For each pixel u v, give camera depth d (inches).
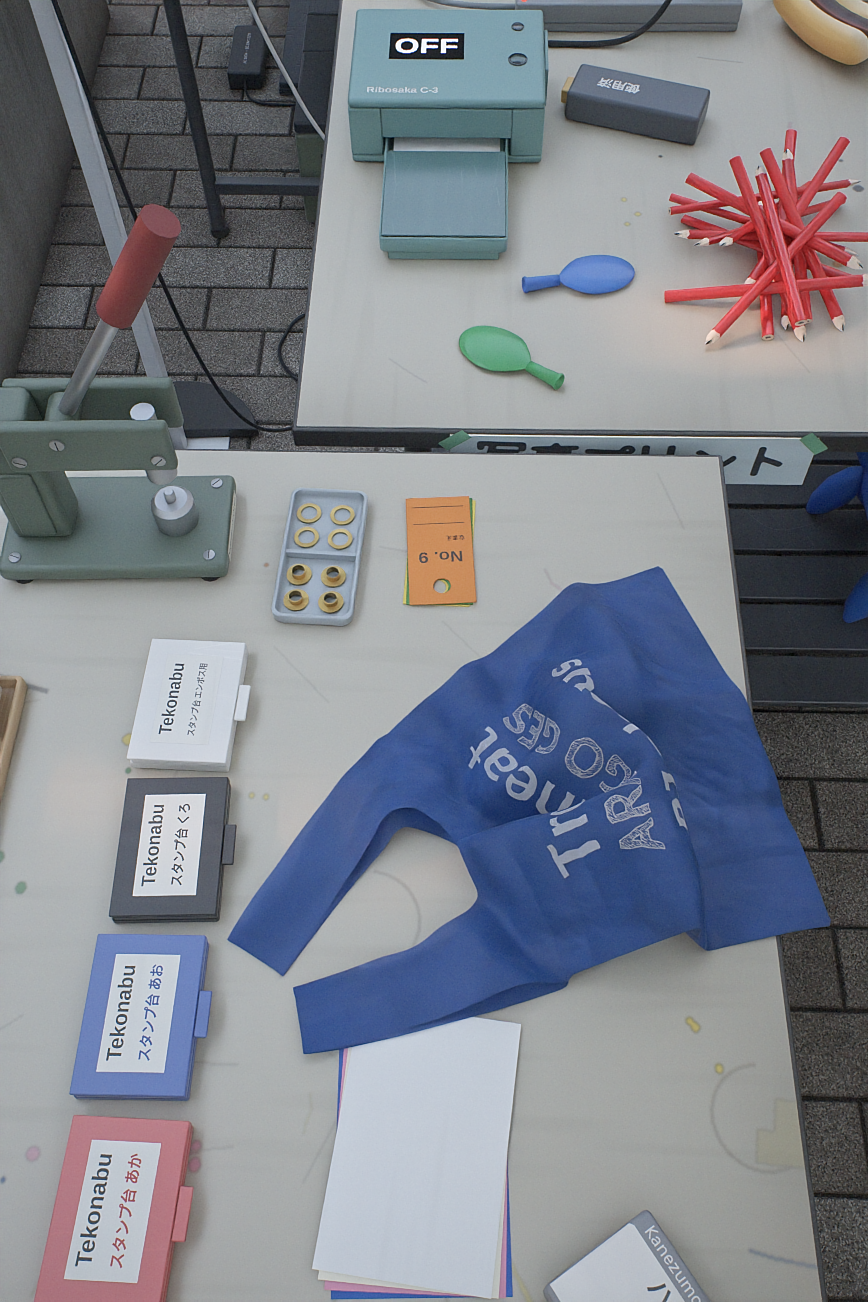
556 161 45.93
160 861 31.10
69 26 87.65
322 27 83.20
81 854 31.90
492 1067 28.92
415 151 44.61
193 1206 27.57
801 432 39.08
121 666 34.81
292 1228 27.32
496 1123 28.29
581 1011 29.69
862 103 47.42
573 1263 26.91
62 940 30.73
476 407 39.72
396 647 35.05
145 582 36.30
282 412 76.17
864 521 65.49
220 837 31.43
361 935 30.70
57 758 33.34
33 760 33.31
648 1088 28.76
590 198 44.85
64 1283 26.27
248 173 87.78
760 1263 26.89
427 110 43.97
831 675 60.64
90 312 80.76
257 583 36.24
